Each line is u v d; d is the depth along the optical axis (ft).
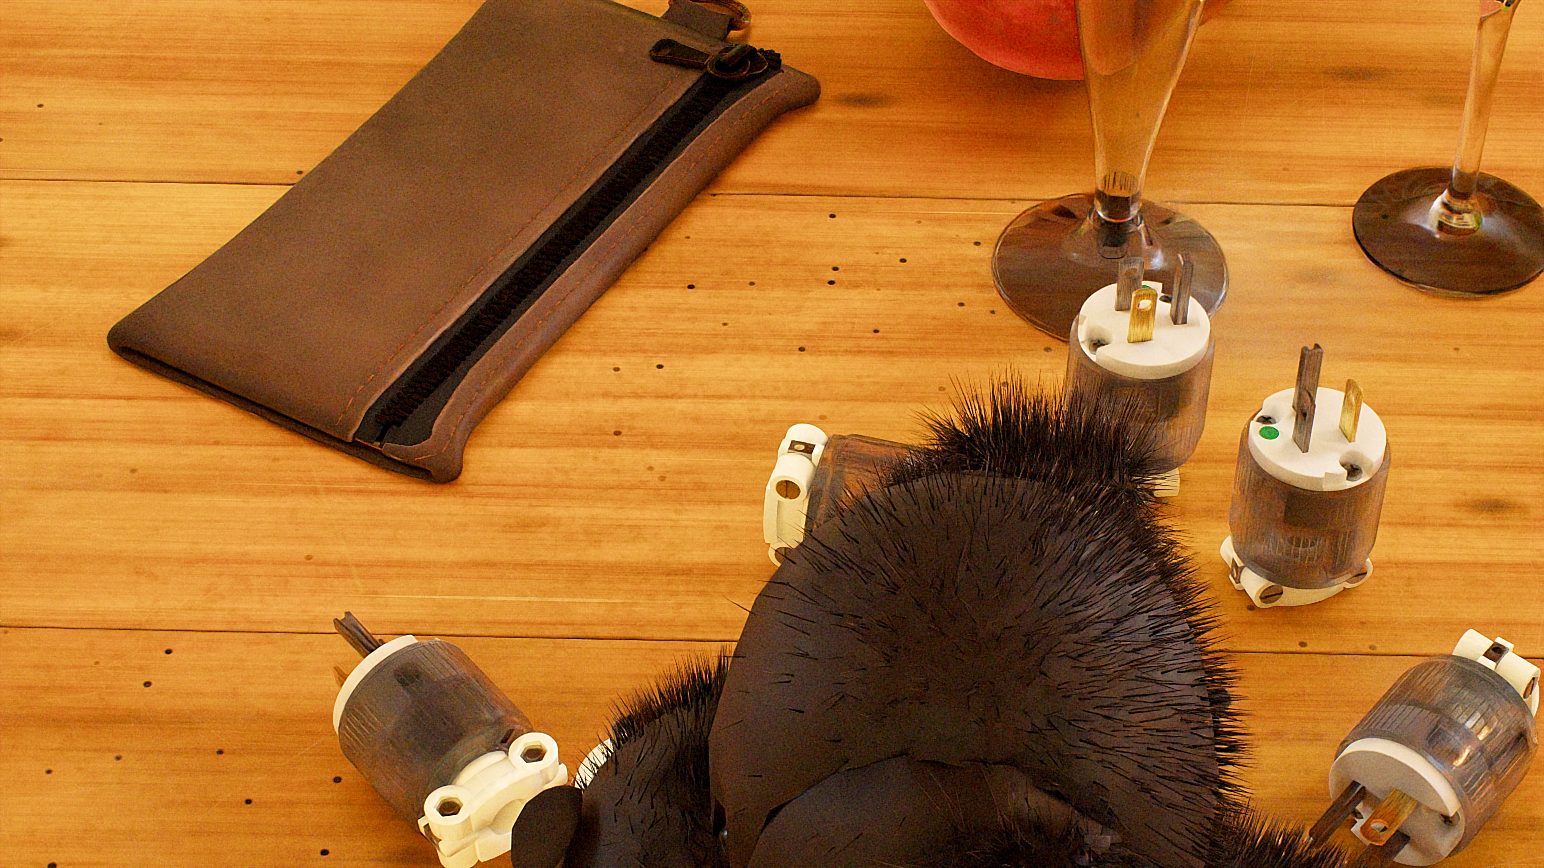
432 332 2.988
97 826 2.610
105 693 2.714
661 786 1.895
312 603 2.792
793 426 2.792
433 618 2.781
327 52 3.359
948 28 3.245
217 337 2.986
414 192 3.139
